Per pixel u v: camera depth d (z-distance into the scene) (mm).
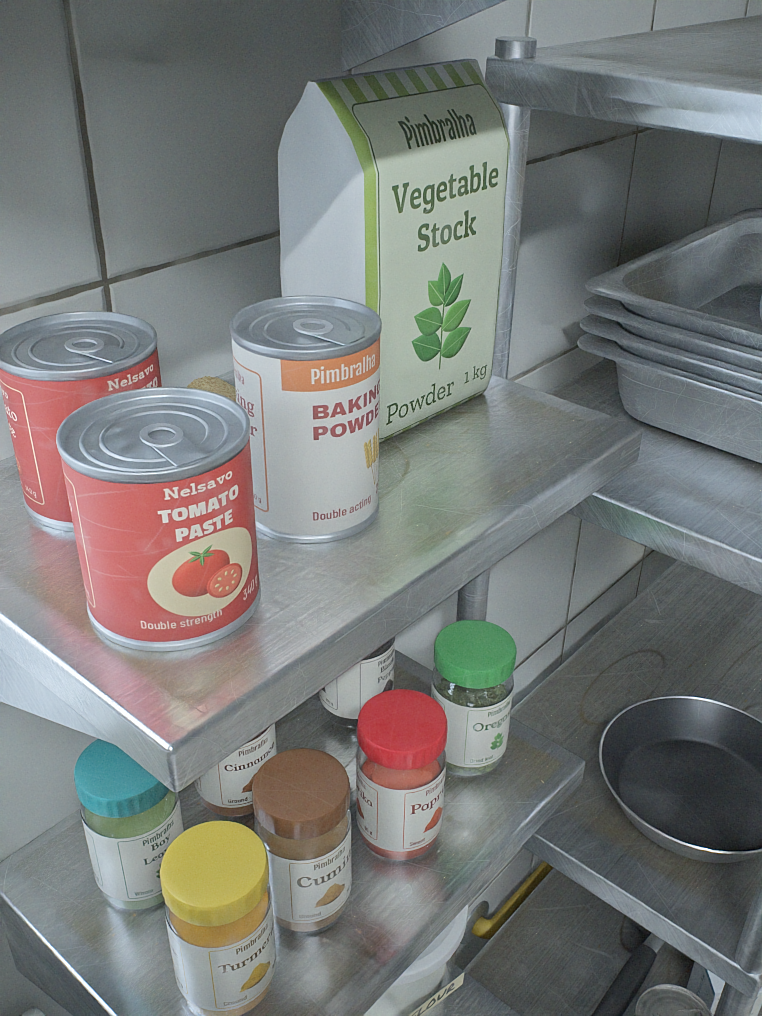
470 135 516
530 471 536
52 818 670
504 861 676
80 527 386
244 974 538
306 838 556
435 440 565
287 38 581
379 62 645
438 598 469
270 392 434
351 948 598
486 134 525
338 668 424
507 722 703
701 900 863
